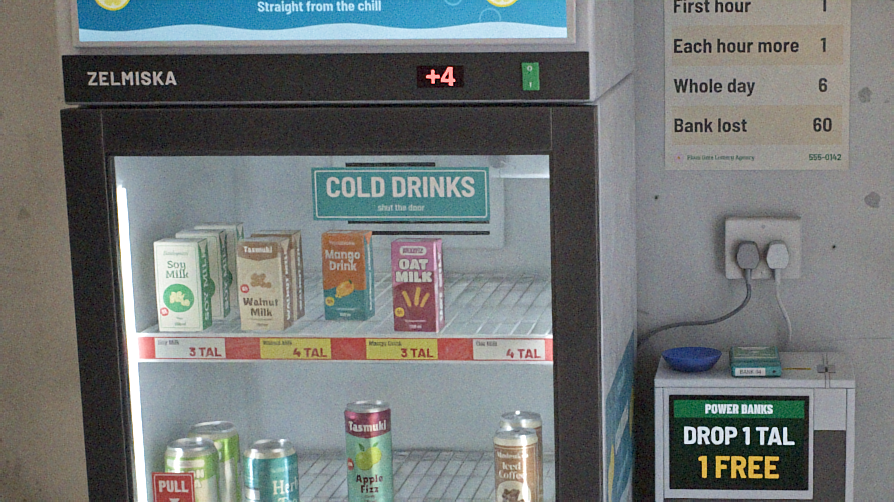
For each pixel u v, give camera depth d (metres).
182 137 2.123
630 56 2.584
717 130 2.704
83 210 2.150
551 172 2.105
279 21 2.085
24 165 2.792
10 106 2.775
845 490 2.588
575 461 2.170
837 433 2.571
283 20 2.084
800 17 2.662
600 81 2.140
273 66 2.100
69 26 2.110
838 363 2.658
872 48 2.665
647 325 2.774
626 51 2.514
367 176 2.125
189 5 2.088
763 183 2.717
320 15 2.080
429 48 2.086
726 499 2.602
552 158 2.102
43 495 2.901
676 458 2.593
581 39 2.071
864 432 2.785
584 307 2.131
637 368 2.789
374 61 2.090
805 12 2.660
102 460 2.212
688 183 2.725
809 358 2.694
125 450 2.209
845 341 2.758
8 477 2.899
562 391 2.154
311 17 2.081
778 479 2.588
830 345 2.761
